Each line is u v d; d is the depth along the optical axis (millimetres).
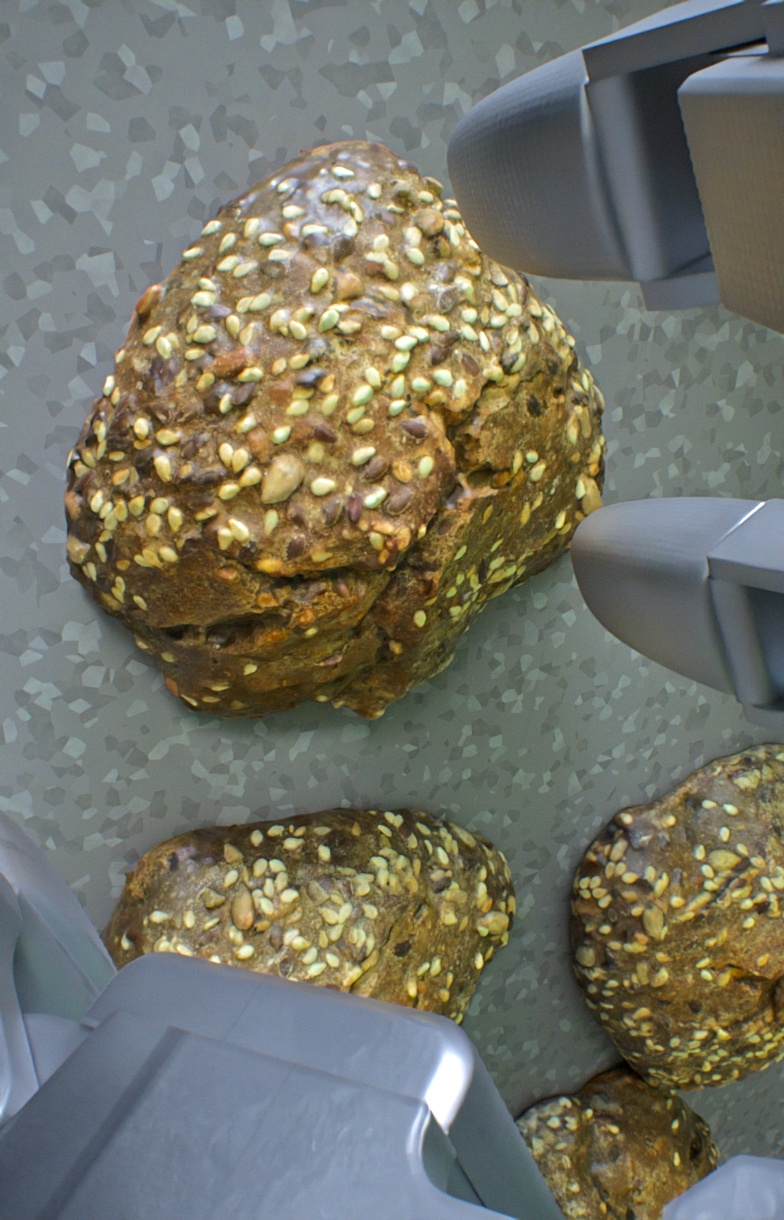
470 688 261
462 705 262
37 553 203
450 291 184
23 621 207
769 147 70
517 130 106
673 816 295
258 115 193
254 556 181
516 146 106
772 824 294
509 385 194
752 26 81
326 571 189
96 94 180
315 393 176
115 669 218
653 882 283
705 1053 301
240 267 177
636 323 245
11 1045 54
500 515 204
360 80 199
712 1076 311
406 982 237
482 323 189
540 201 107
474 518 196
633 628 140
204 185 193
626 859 286
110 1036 51
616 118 96
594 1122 324
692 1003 291
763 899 288
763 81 69
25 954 69
